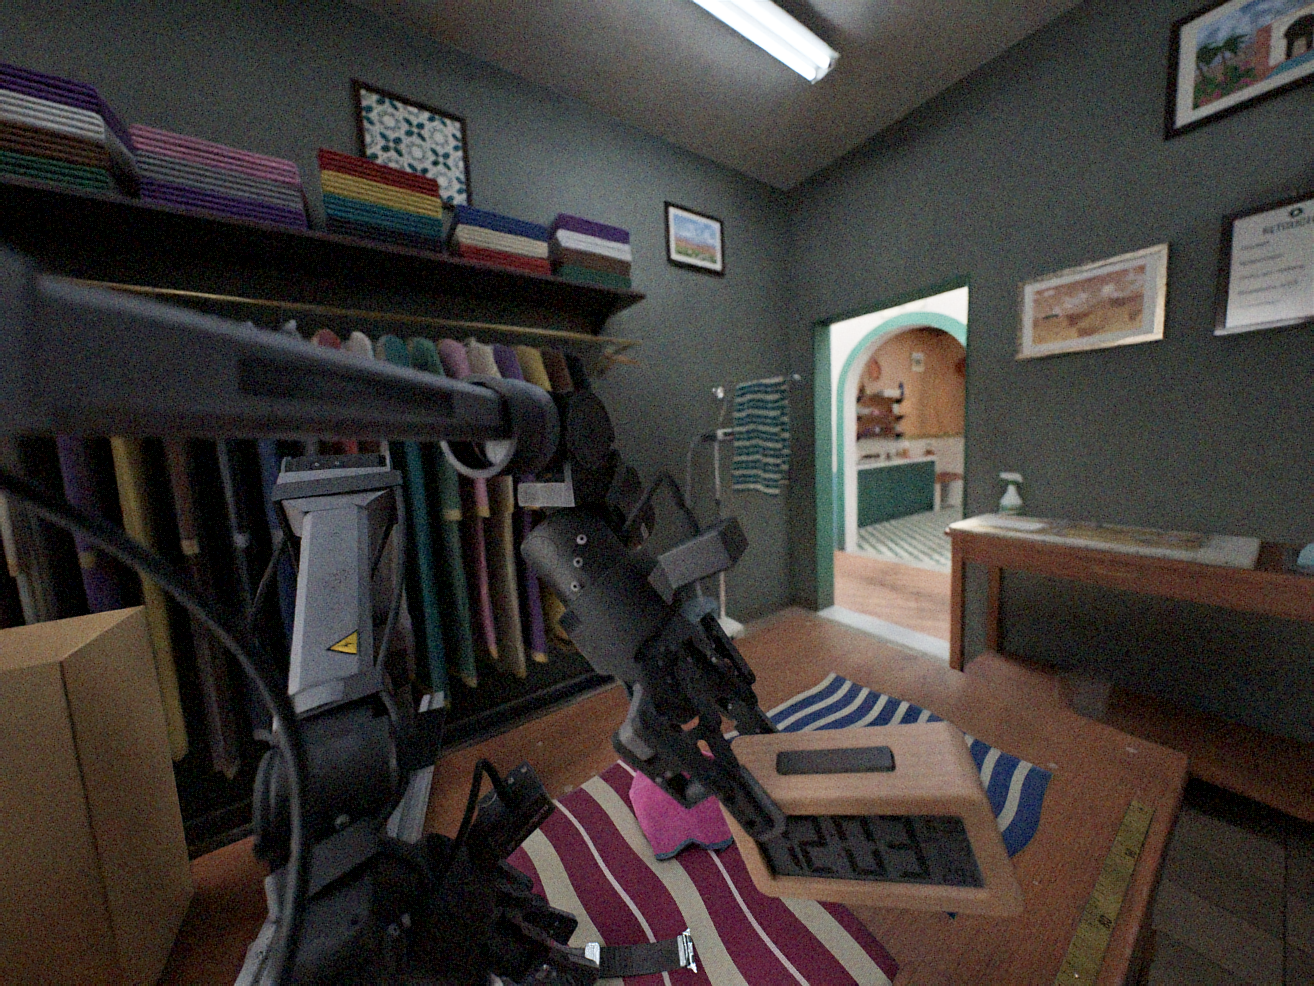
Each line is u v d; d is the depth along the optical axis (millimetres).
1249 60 1438
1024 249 1972
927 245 2302
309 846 150
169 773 404
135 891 338
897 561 4263
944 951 348
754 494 2987
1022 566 1686
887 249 2475
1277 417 1464
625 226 2319
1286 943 1046
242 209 1252
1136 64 1646
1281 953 1027
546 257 1753
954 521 5988
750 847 254
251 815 1446
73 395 97
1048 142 1871
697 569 241
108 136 1122
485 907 279
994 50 1961
